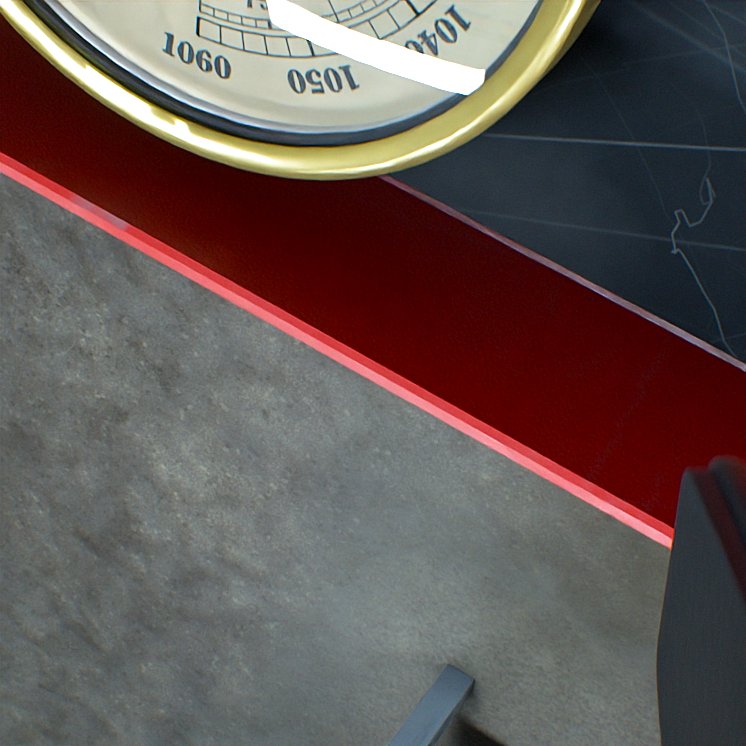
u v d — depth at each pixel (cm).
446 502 163.0
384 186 31.3
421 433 159.6
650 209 29.0
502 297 29.9
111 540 194.1
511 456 27.9
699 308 29.6
